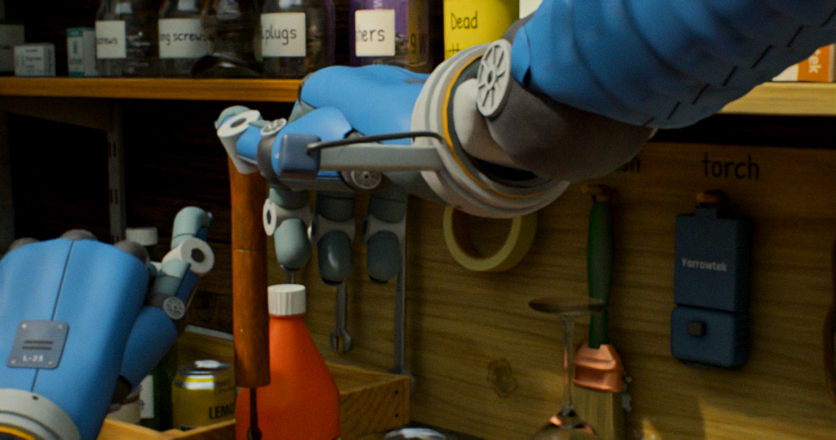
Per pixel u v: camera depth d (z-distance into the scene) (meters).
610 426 1.201
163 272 0.970
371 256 0.878
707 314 1.108
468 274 1.348
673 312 1.131
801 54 0.474
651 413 1.208
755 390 1.130
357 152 0.611
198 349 1.493
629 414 1.225
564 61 0.530
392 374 1.299
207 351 1.483
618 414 1.206
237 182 0.948
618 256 1.216
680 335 1.126
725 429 1.155
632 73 0.502
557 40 0.532
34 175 1.953
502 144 0.594
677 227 1.124
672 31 0.475
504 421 1.334
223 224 1.650
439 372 1.390
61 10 1.858
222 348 1.464
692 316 1.117
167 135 1.712
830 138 1.078
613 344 1.230
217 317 1.678
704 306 1.113
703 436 1.171
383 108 0.701
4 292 0.899
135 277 0.921
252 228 0.951
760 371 1.125
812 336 1.088
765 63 0.470
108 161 1.789
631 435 1.226
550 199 0.670
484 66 0.597
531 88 0.562
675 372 1.185
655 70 0.495
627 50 0.496
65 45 1.860
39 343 0.872
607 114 0.534
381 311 1.442
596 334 1.205
